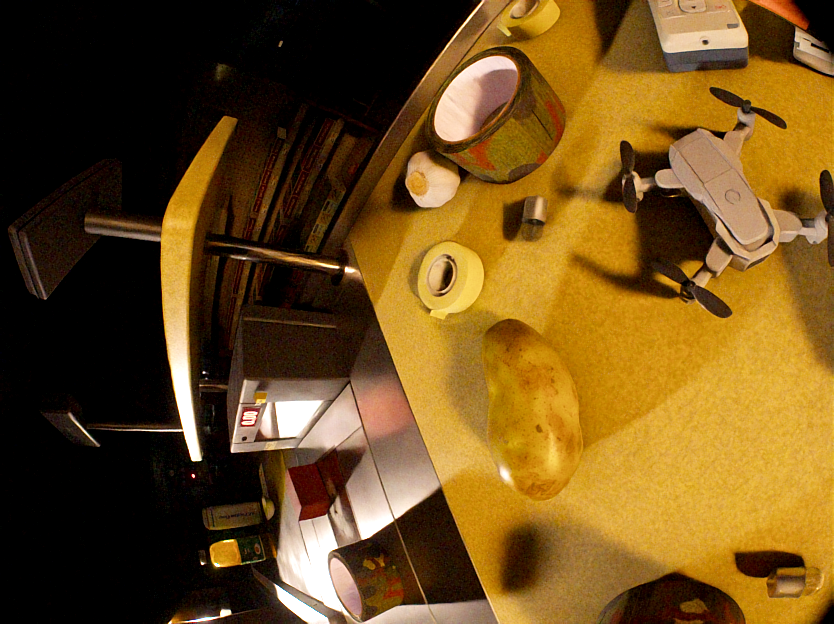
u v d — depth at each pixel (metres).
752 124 0.055
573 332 0.155
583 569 0.123
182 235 0.152
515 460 0.126
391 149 0.316
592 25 0.125
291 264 0.353
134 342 6.532
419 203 0.234
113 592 2.302
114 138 2.836
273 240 1.536
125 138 3.261
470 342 0.216
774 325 0.068
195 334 0.331
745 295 0.080
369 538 0.304
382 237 0.326
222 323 2.129
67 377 2.643
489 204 0.209
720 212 0.074
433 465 0.235
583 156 0.148
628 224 0.129
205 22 4.070
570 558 0.131
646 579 0.093
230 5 3.326
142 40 2.069
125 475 4.967
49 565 1.063
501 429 0.136
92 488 2.953
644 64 0.104
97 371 3.821
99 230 0.191
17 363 1.398
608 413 0.133
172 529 4.530
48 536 1.284
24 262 0.111
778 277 0.066
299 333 0.361
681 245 0.106
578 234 0.154
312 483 0.403
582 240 0.152
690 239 0.102
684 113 0.093
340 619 0.365
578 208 0.153
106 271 4.038
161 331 11.392
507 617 0.152
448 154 0.176
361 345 0.342
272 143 1.176
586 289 0.150
